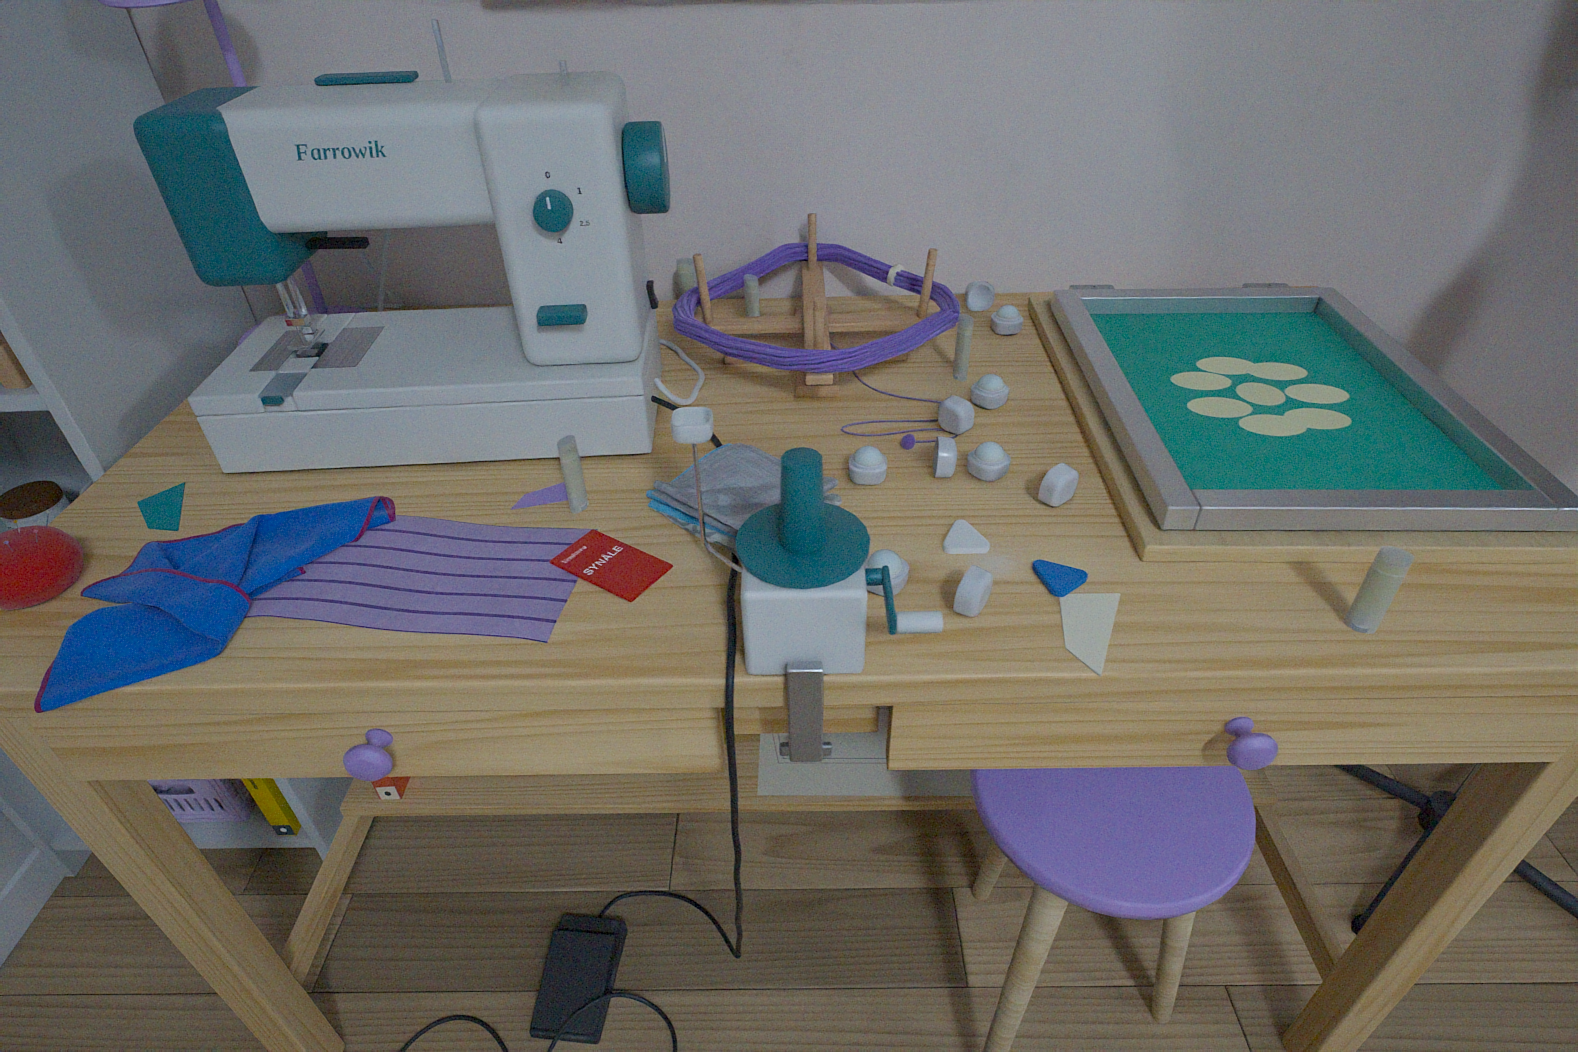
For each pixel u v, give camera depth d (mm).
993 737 664
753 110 976
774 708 699
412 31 930
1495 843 756
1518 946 1172
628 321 751
